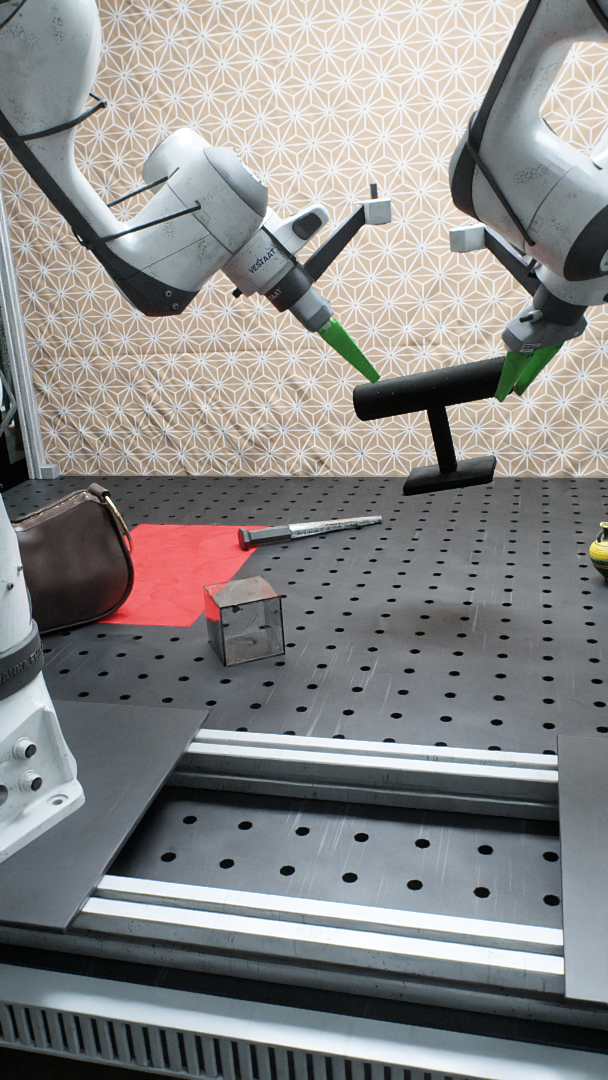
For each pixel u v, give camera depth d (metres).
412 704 0.961
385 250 1.684
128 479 1.935
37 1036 0.627
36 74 0.742
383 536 1.481
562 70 1.522
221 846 0.758
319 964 0.609
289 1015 0.594
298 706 0.972
